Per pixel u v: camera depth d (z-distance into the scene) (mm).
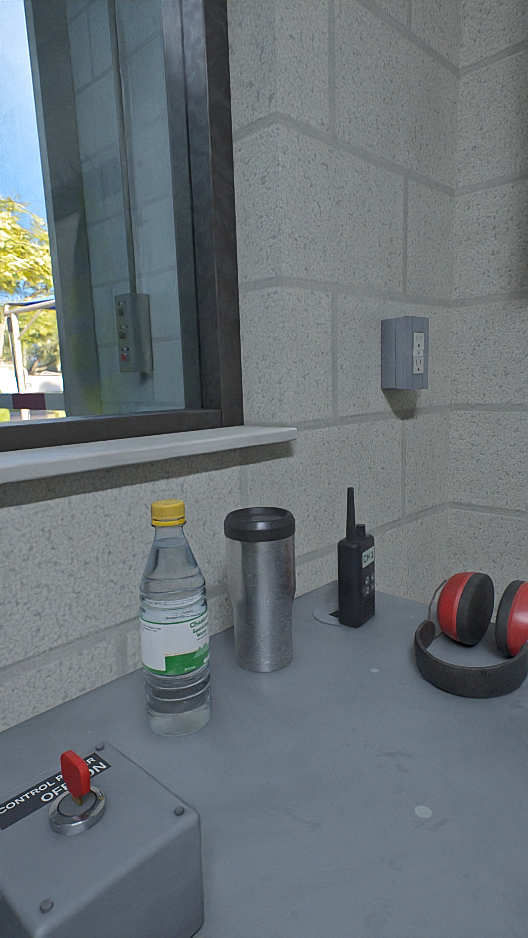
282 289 798
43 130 1902
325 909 367
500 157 1055
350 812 444
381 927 355
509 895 374
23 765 512
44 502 578
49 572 588
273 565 628
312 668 658
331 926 356
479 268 1105
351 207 893
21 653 575
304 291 831
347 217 888
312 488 882
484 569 1177
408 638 724
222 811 449
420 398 1093
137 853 319
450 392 1176
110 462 599
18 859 319
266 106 775
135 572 662
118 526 641
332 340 887
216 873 395
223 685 628
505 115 1042
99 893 300
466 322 1135
